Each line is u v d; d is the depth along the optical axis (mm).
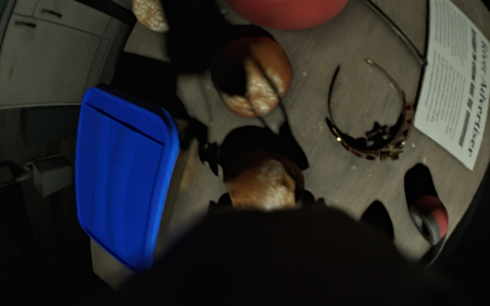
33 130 844
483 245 655
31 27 399
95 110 193
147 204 201
